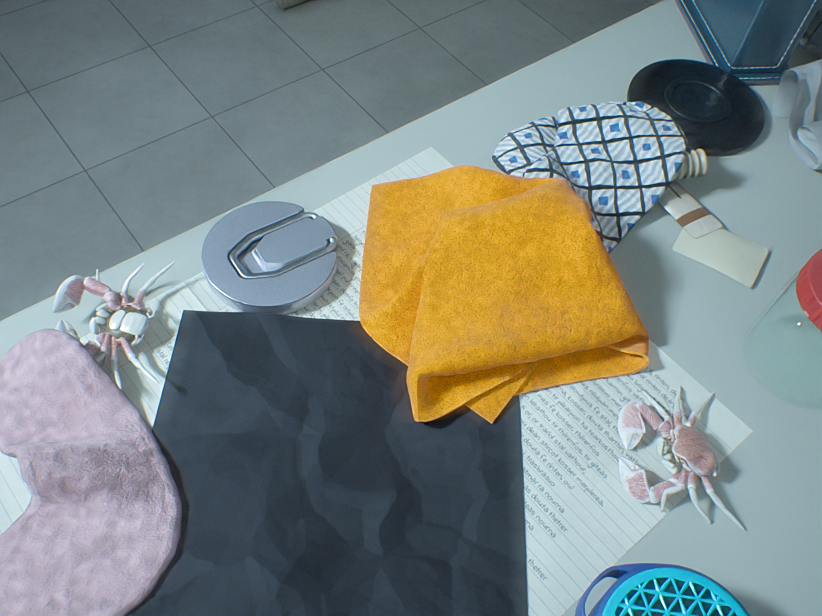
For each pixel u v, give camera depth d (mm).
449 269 458
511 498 409
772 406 453
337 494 404
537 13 1967
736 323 486
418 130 567
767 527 410
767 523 411
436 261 459
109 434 407
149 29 1830
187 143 1623
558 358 457
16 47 1762
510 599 379
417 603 375
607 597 352
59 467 371
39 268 1416
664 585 355
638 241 519
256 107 1700
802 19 584
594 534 402
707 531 407
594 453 428
